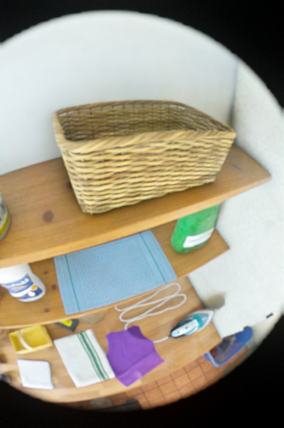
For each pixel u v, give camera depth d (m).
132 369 0.631
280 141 0.292
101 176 0.214
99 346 0.734
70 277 0.572
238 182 0.330
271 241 0.407
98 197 0.242
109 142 0.181
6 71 0.218
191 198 0.294
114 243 0.665
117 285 0.551
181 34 0.240
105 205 0.259
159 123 0.381
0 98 0.254
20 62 0.218
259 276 0.465
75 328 0.807
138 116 0.359
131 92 0.346
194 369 1.112
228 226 0.621
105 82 0.313
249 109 0.359
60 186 0.322
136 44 0.258
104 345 0.744
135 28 0.223
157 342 0.739
